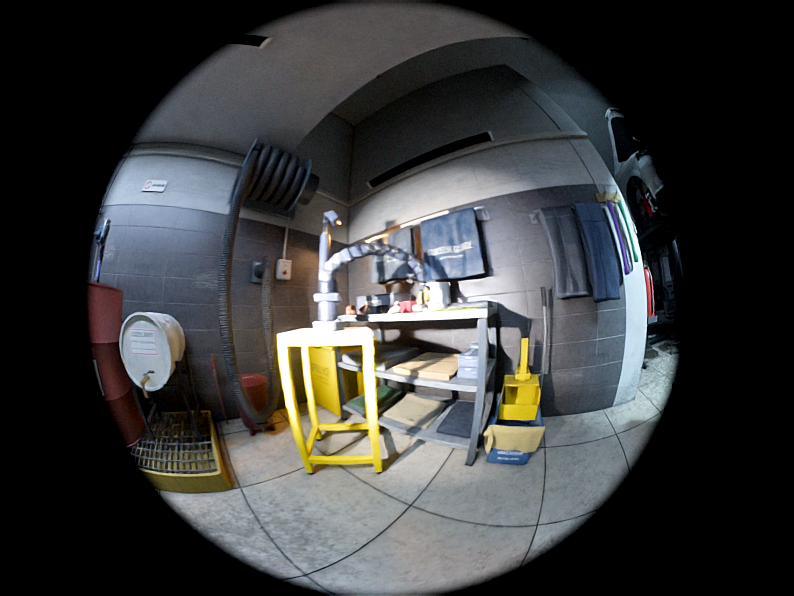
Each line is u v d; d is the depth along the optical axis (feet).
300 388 5.160
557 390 2.733
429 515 1.245
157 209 1.679
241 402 2.469
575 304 2.682
